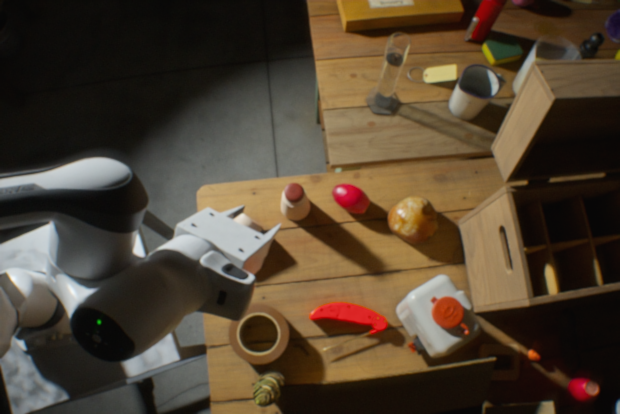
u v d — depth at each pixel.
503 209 0.703
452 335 0.693
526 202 0.777
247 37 2.074
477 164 0.964
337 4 1.164
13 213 0.366
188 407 1.614
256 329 0.870
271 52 2.047
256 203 0.942
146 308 0.416
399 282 0.894
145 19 2.117
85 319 0.393
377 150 1.041
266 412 0.824
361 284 0.893
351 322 0.872
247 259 0.561
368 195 0.946
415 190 0.948
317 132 1.928
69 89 2.009
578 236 0.772
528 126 0.593
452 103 1.034
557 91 0.524
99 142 1.926
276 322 0.827
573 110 0.641
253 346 0.860
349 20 1.093
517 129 0.626
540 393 0.824
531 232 0.790
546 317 0.868
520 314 0.871
